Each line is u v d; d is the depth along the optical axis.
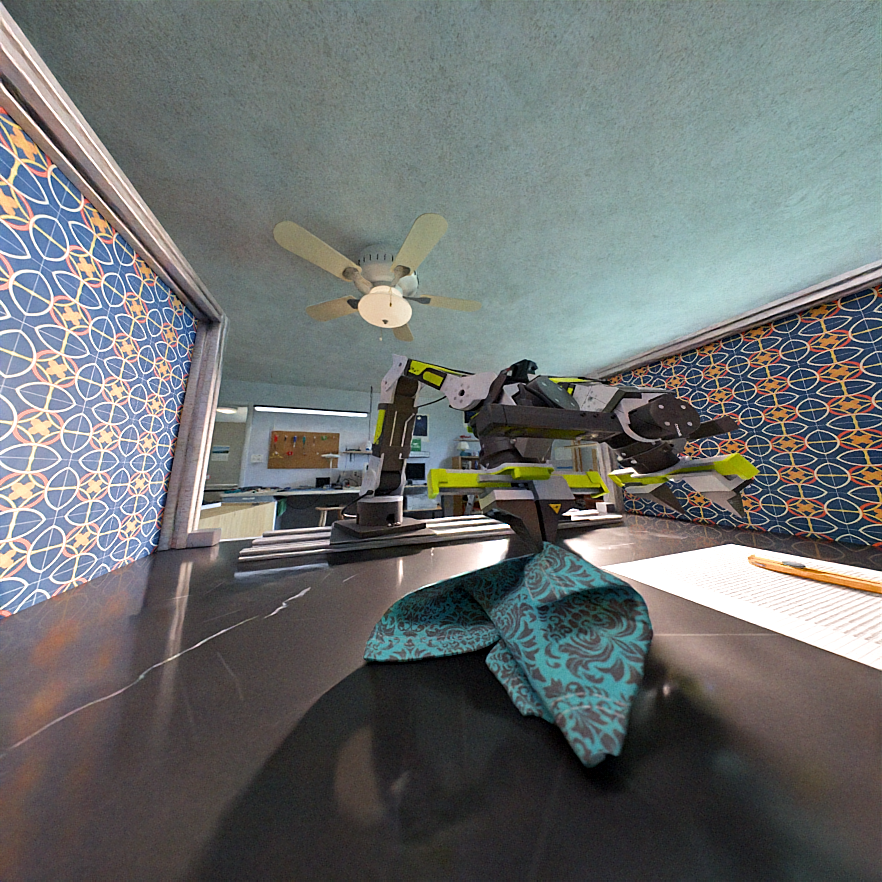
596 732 0.125
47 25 0.663
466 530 0.554
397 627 0.226
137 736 0.143
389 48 0.704
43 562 0.294
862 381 0.492
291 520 3.164
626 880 0.091
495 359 2.693
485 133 0.884
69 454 0.316
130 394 0.401
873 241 1.323
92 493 0.349
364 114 0.834
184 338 0.527
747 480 0.309
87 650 0.212
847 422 0.505
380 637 0.212
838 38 0.695
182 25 0.665
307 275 1.516
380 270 1.302
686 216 1.182
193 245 1.309
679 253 1.385
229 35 0.681
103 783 0.121
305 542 0.510
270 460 3.188
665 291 1.682
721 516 0.662
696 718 0.150
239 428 5.963
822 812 0.109
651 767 0.126
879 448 0.473
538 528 0.235
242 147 0.916
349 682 0.178
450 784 0.120
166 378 0.481
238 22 0.661
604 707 0.133
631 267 1.479
